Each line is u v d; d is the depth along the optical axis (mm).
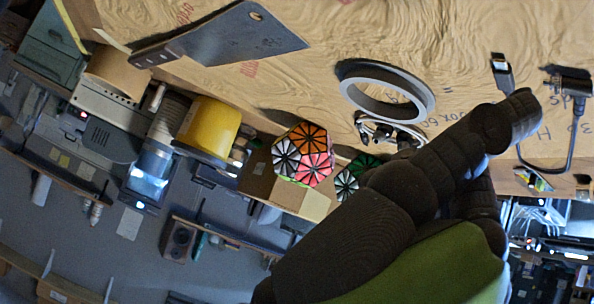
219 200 2607
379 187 95
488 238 82
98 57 437
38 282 1814
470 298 74
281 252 2793
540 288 1675
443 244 82
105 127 558
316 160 421
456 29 161
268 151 672
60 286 1919
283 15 220
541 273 1668
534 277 1700
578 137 187
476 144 94
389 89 263
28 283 1948
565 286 1551
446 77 210
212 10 247
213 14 252
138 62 391
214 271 2571
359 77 237
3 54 1900
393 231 85
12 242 1918
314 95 341
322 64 269
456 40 170
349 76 249
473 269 76
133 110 578
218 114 506
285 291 84
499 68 165
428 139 327
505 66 161
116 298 2250
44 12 1603
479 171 97
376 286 78
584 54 121
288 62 290
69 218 2140
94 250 2208
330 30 217
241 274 2655
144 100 586
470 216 92
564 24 114
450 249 80
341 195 477
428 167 94
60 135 2125
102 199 2157
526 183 296
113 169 2291
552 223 1842
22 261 1861
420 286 76
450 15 153
